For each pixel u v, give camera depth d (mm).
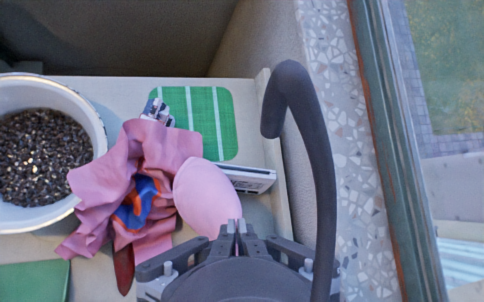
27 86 377
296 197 483
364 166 357
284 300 95
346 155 351
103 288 420
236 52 743
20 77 372
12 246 395
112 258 430
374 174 359
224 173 404
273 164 496
